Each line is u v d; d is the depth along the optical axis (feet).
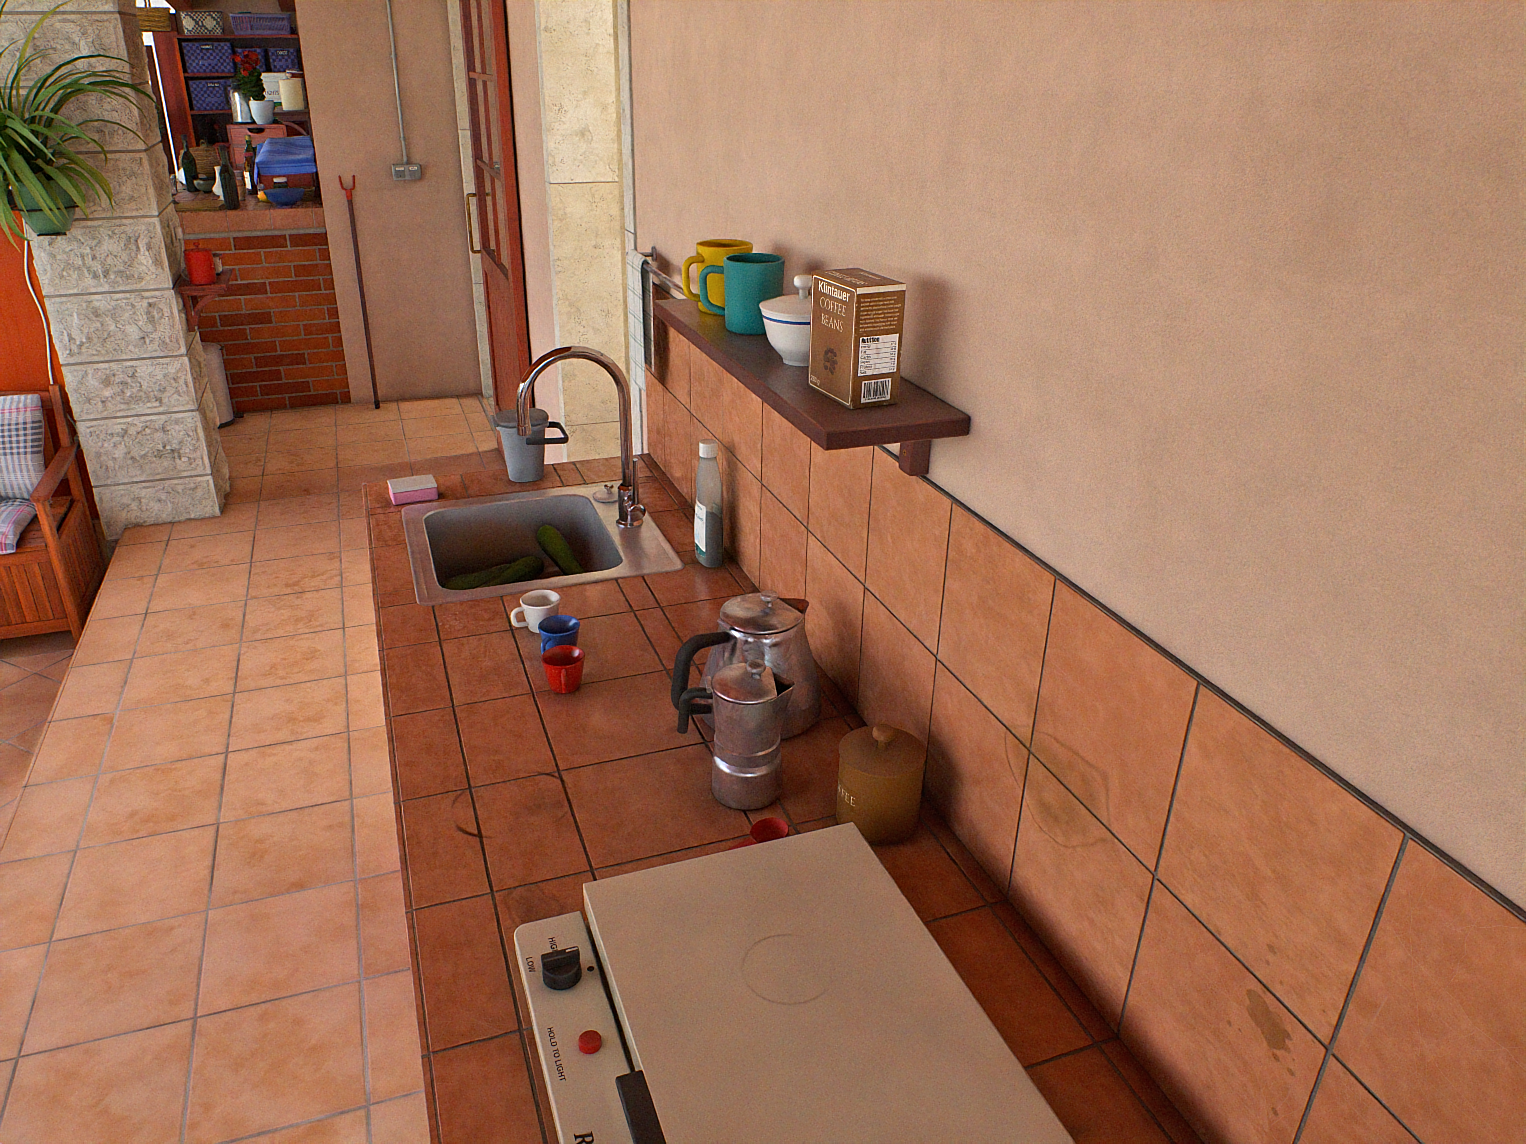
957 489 3.932
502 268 14.067
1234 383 2.594
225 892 8.039
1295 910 2.593
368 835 8.665
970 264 3.636
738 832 4.262
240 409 18.432
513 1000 3.490
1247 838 2.719
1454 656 2.133
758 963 3.366
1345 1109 2.516
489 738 4.812
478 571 7.213
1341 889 2.449
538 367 6.325
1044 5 3.064
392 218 18.010
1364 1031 2.434
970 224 3.601
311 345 18.410
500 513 7.306
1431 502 2.136
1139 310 2.877
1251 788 2.683
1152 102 2.716
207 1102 6.413
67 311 12.853
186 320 13.623
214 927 7.714
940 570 4.077
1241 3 2.401
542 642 5.281
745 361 4.371
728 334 4.779
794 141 4.880
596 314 11.278
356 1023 6.981
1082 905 3.472
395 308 18.621
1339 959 2.480
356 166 17.496
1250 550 2.620
